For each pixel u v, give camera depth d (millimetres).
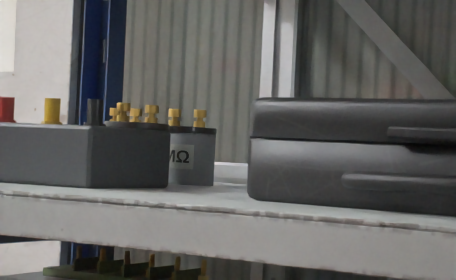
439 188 655
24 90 1393
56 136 857
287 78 1206
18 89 1399
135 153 895
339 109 735
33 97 1385
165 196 772
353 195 726
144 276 1027
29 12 1394
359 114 726
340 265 619
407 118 707
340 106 735
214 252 665
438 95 1072
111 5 1261
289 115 757
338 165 734
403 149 707
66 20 1361
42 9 1382
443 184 653
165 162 937
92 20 1290
